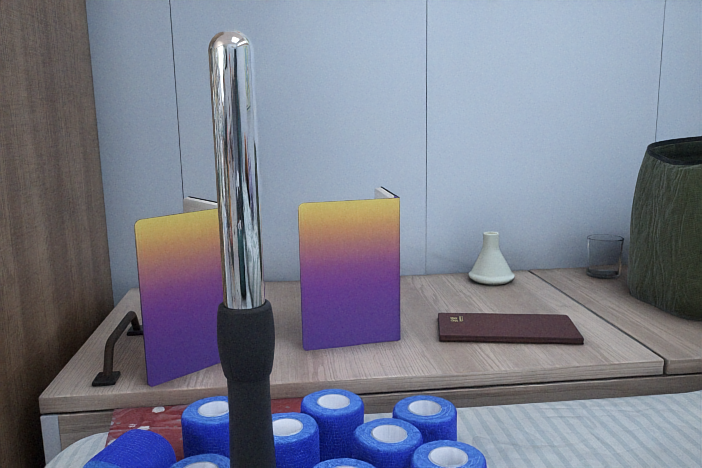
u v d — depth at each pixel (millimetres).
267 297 990
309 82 1033
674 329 814
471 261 1118
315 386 684
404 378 692
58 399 658
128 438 496
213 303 718
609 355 734
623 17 1065
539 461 553
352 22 1023
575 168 1106
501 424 618
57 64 840
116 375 692
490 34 1048
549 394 713
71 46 899
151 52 1000
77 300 883
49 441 664
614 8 1061
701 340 775
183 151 1034
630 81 1087
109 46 993
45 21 802
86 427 666
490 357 735
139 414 654
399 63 1042
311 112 1043
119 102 1010
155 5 988
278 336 818
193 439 533
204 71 1014
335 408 548
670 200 854
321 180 1065
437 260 1112
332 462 463
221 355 388
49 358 772
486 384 704
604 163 1109
